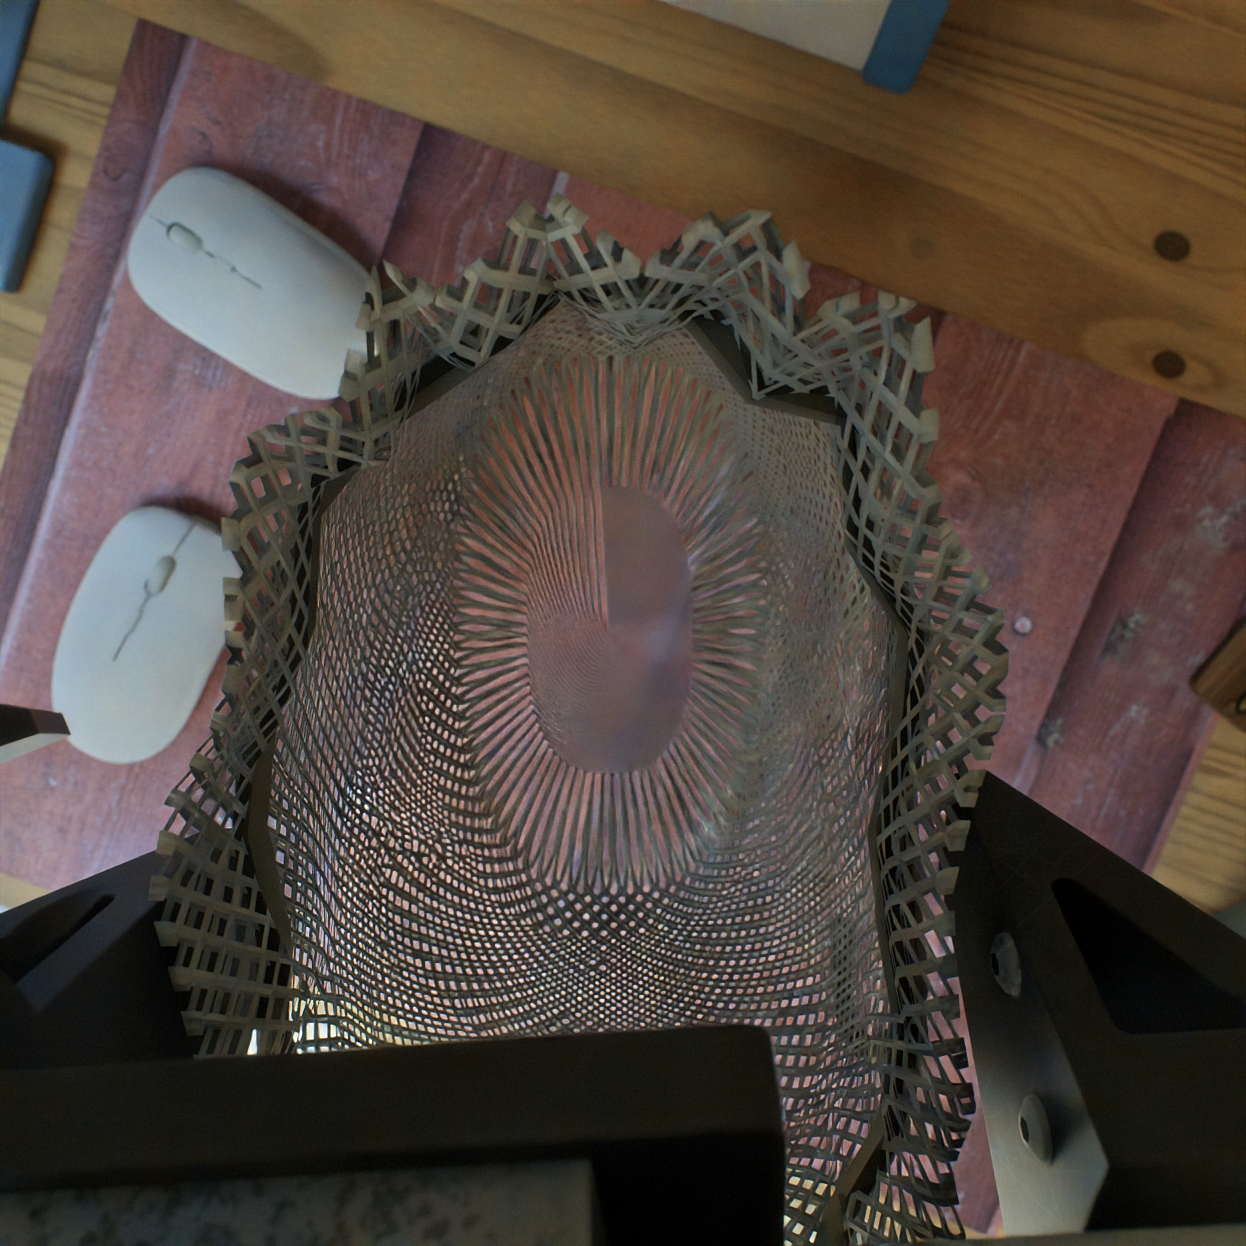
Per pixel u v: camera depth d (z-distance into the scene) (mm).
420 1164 66
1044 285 449
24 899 490
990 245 448
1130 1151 85
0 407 470
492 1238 63
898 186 447
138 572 449
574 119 449
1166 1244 64
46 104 457
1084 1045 92
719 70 446
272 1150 66
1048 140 443
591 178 451
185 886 110
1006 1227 114
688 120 448
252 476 97
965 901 119
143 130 455
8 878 489
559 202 90
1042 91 442
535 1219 63
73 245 461
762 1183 68
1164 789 465
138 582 448
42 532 473
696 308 103
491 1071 68
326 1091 68
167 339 463
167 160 456
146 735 463
